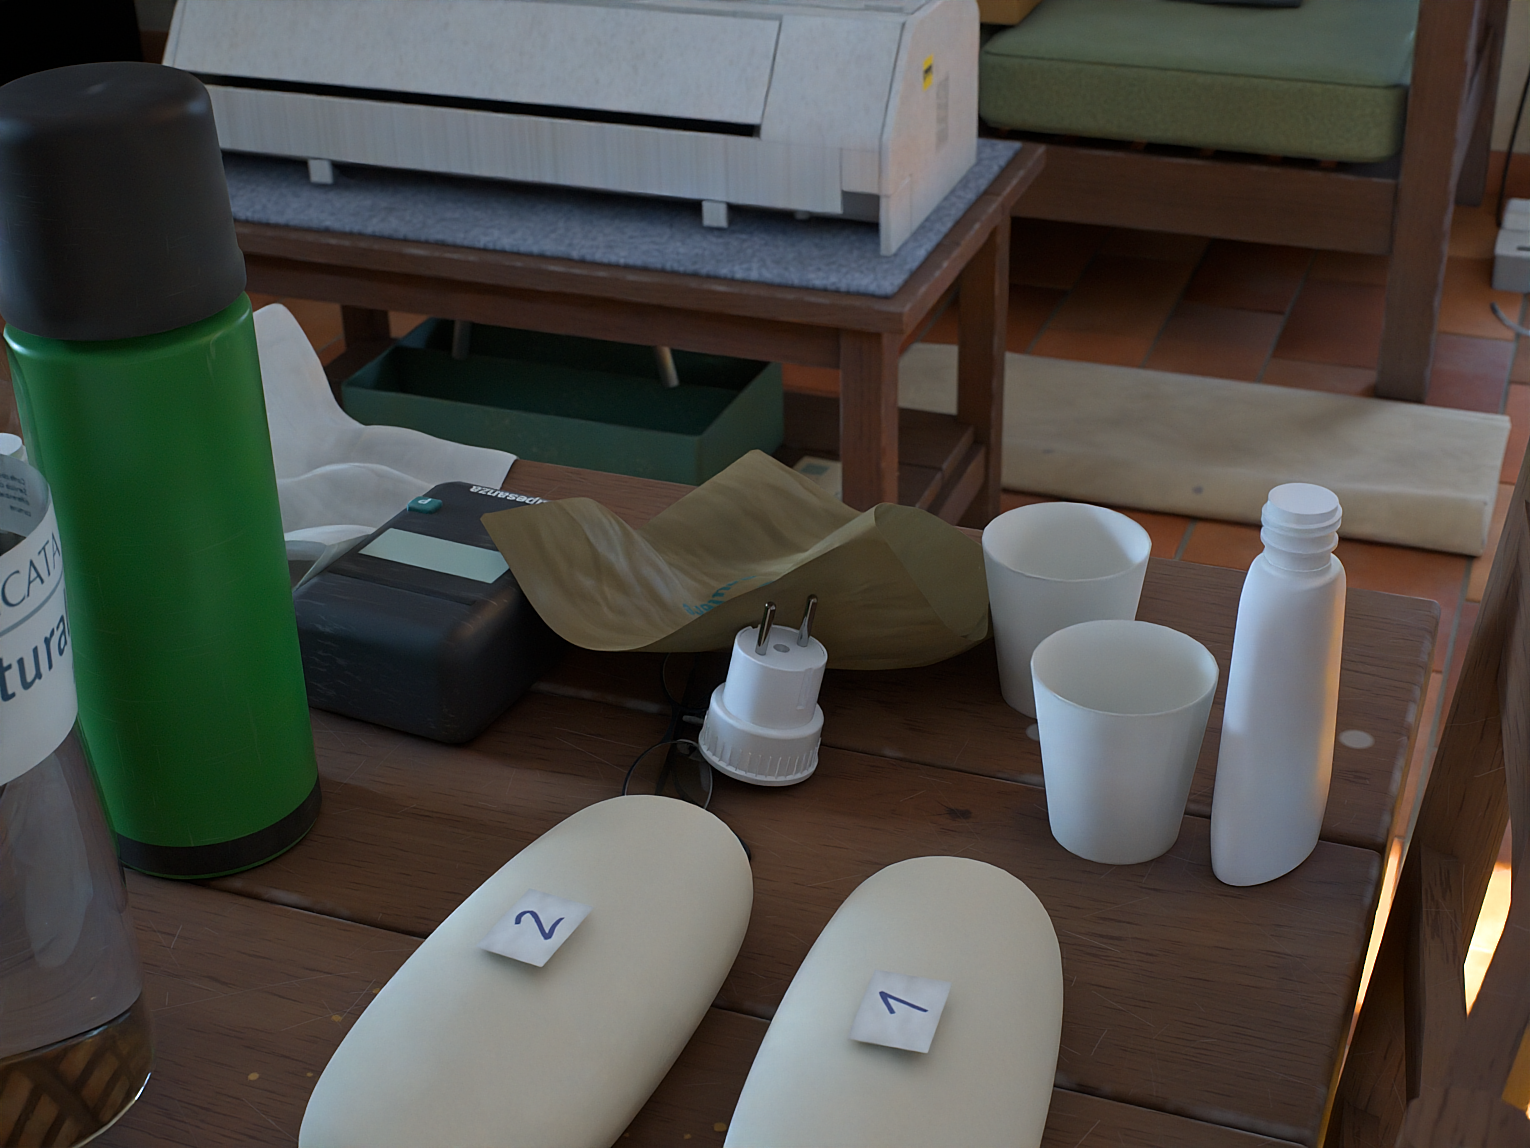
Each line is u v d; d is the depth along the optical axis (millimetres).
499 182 2322
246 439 699
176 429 677
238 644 720
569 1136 603
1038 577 794
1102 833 745
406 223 2214
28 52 4200
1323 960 705
